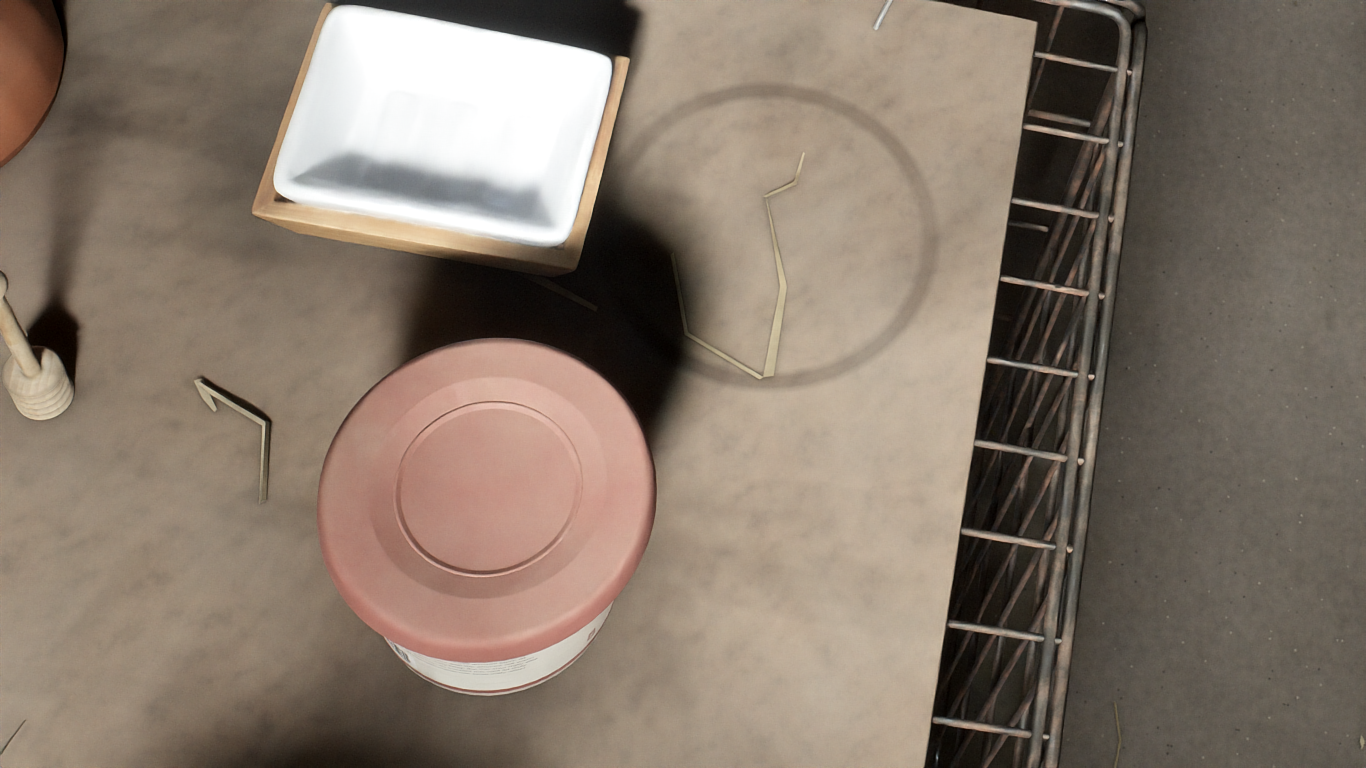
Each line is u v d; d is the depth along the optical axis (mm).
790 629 884
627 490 792
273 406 884
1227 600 1752
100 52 942
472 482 784
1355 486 1824
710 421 919
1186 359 1848
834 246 970
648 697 860
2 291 779
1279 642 1745
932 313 964
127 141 925
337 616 850
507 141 933
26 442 857
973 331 964
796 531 904
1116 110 1050
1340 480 1823
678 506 899
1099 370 983
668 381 924
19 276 888
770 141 988
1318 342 1881
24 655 820
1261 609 1755
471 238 896
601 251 946
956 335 962
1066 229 1883
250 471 870
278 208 885
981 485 1423
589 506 787
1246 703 1715
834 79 1011
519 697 850
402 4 983
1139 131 1946
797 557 899
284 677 835
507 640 759
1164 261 1888
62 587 834
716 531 897
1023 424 1789
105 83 936
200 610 841
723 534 897
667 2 1012
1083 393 976
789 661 878
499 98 942
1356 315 1902
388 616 754
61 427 863
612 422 803
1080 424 968
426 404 792
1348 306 1904
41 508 847
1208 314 1872
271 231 919
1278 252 1916
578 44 992
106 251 901
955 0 1972
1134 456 1795
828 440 926
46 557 838
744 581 890
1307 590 1771
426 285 922
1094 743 1675
